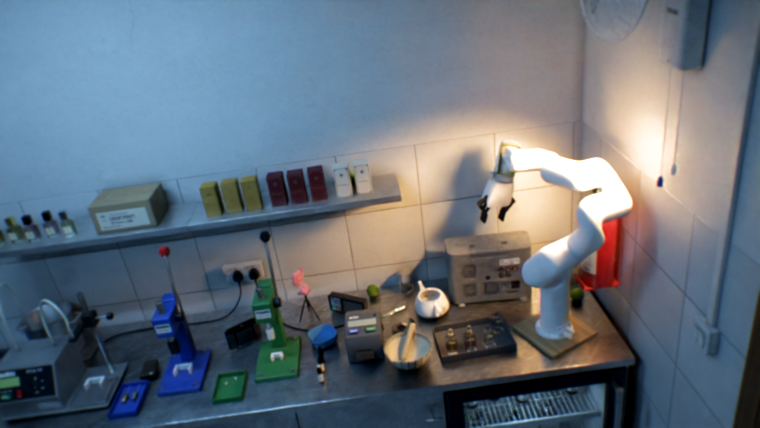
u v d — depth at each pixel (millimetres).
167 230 2091
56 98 2069
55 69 2025
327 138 2189
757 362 1332
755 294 1315
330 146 2204
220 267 2405
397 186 2148
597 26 1956
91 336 2440
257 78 2078
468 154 2249
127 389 2111
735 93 1286
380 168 2254
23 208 2243
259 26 2001
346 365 2079
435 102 2152
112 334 2434
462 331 2154
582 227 1708
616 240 2039
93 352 2340
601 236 1704
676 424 1791
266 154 2203
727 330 1446
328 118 2156
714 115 1374
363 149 2216
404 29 2033
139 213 2083
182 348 2161
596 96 2046
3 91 2048
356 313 2135
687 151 1512
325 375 2047
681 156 1545
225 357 2206
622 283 2050
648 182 1750
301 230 2352
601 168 1760
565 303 1990
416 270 2465
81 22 1963
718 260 1417
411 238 2396
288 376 2049
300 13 1990
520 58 2099
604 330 2065
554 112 2195
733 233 1365
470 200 2336
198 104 2106
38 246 2093
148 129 2136
